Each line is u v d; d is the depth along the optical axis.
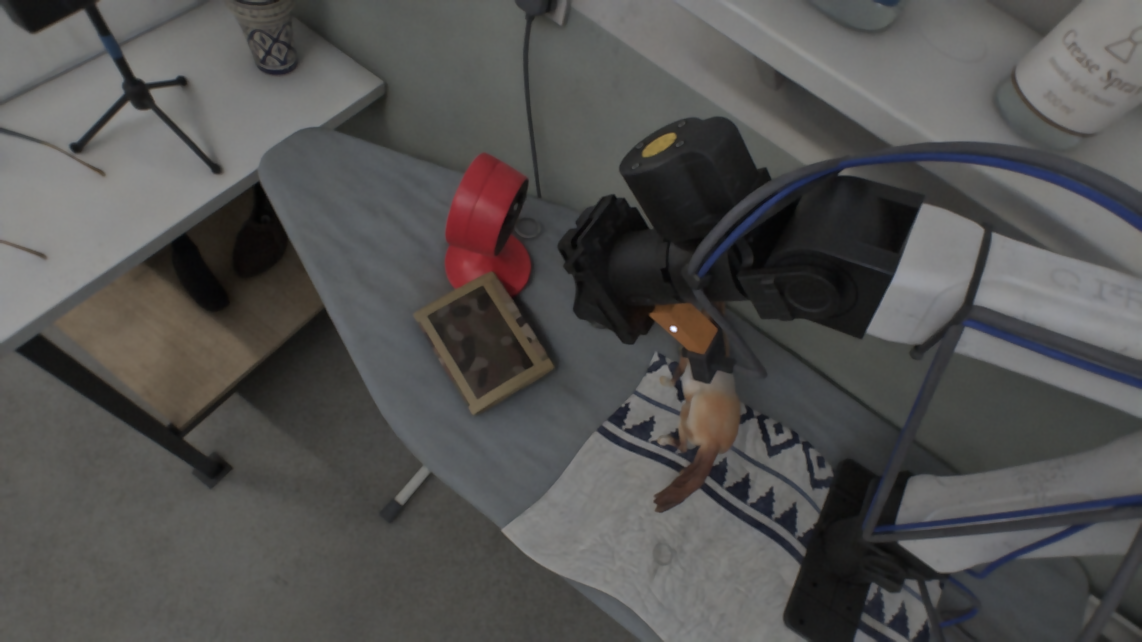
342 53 0.938
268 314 1.230
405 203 0.724
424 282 0.683
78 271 0.706
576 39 0.666
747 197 0.323
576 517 0.602
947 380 0.696
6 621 1.158
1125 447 0.365
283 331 1.221
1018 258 0.302
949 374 0.688
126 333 1.155
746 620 0.594
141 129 0.806
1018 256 0.303
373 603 1.299
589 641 1.355
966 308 0.290
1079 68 0.323
